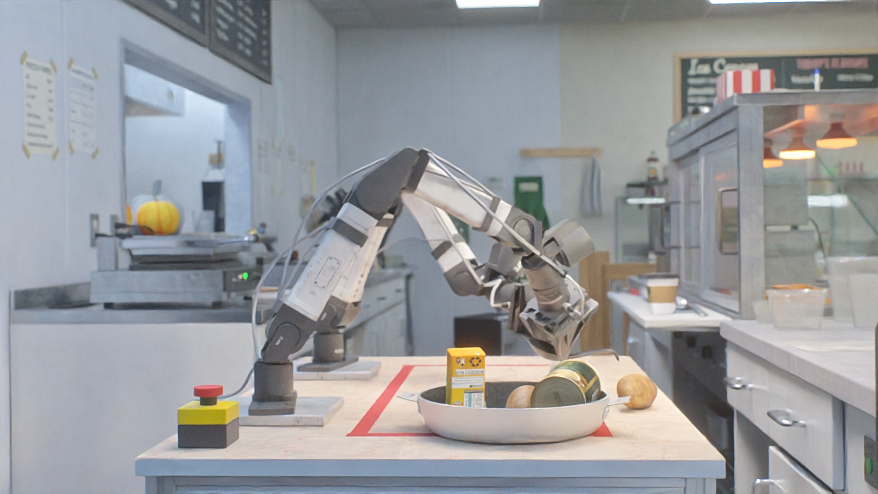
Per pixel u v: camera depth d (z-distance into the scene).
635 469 1.367
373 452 1.430
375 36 8.413
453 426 1.488
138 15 4.133
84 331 3.052
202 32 4.905
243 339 3.017
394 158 1.728
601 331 5.033
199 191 8.532
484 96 8.353
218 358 3.023
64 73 3.453
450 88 8.368
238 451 1.447
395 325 6.140
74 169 3.532
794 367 1.795
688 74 8.217
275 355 1.694
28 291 3.155
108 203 3.816
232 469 1.401
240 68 5.608
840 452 1.618
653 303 2.690
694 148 3.165
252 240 3.151
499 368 2.308
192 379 3.030
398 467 1.387
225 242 3.137
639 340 4.576
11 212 3.096
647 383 1.747
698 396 3.682
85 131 3.619
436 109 8.382
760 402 2.112
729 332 2.369
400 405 1.822
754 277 2.496
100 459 3.052
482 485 1.390
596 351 1.923
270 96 6.263
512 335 7.159
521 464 1.377
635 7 7.796
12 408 3.071
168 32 4.479
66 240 3.455
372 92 8.419
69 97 3.495
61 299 3.378
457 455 1.405
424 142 8.392
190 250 3.161
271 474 1.398
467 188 1.776
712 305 2.879
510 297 2.036
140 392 3.041
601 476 1.370
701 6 7.787
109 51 3.840
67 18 3.490
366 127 8.425
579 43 8.293
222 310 3.022
